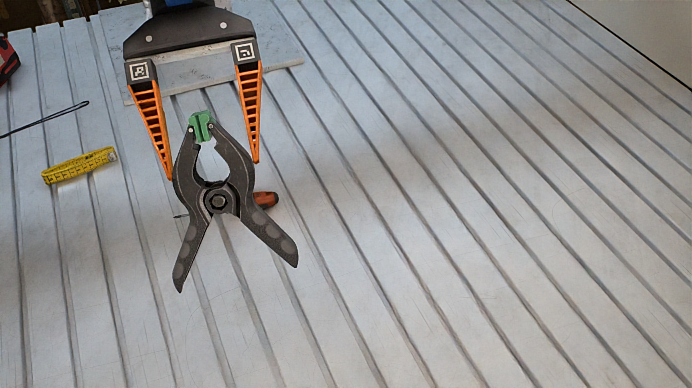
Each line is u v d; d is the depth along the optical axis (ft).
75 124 3.267
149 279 2.555
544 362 2.276
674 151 3.092
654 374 2.240
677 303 2.455
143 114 1.740
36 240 2.703
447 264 2.598
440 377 2.236
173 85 3.438
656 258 2.615
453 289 2.508
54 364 2.280
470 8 4.116
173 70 3.541
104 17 3.964
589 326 2.413
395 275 2.559
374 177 2.971
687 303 2.455
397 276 2.555
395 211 2.814
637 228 2.739
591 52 3.726
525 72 3.582
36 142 3.166
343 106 3.419
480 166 3.022
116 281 2.545
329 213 2.807
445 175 2.979
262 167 3.025
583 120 3.269
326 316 2.420
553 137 3.173
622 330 2.369
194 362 2.283
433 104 3.373
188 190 1.674
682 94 3.426
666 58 3.560
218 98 3.421
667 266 2.585
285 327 2.386
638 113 3.309
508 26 3.942
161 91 3.402
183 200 1.687
